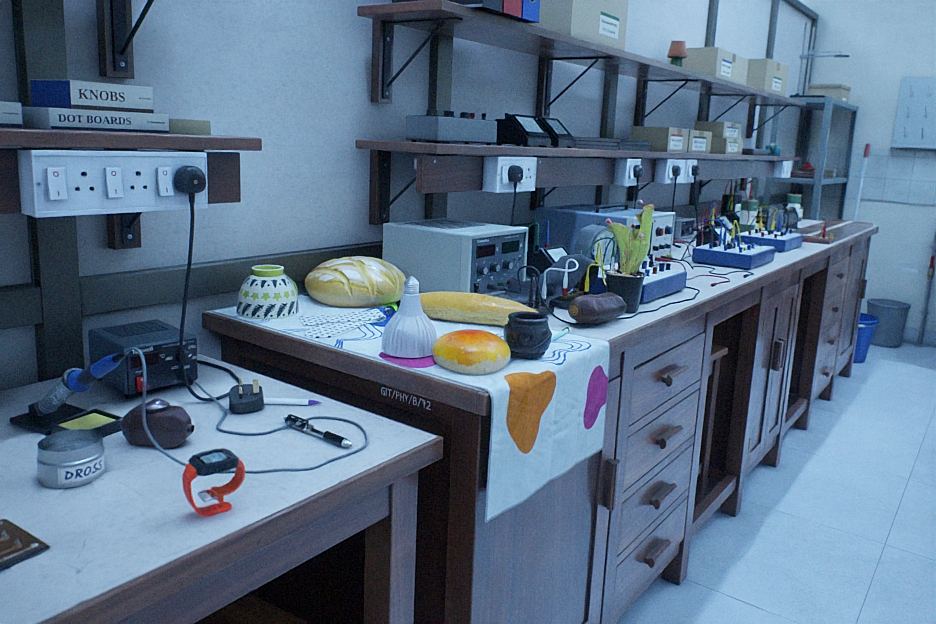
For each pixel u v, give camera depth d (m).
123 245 1.310
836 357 3.636
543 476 1.237
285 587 1.522
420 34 1.888
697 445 2.008
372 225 1.850
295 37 1.575
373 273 1.558
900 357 4.561
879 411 3.571
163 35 1.338
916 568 2.218
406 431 1.094
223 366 1.347
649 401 1.673
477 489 1.134
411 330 1.212
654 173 2.659
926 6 4.642
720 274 2.178
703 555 2.229
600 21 2.121
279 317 1.422
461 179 1.746
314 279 1.564
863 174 4.904
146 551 0.756
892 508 2.590
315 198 1.687
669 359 1.737
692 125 3.503
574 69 2.539
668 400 1.776
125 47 1.239
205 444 1.016
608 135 2.763
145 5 1.187
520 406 1.139
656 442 1.744
